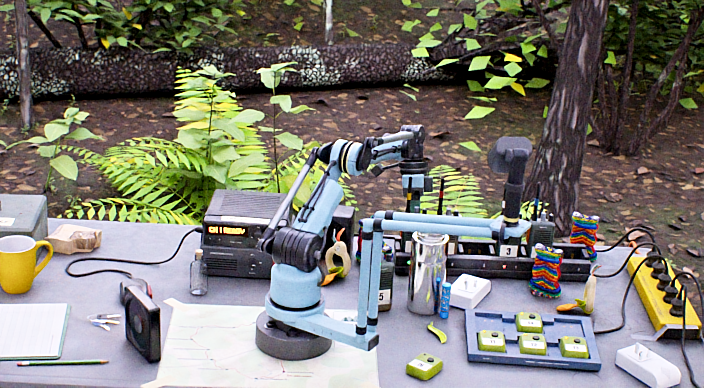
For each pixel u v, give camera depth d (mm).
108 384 2259
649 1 5531
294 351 2363
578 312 2636
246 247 2669
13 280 2541
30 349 2348
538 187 2724
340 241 2701
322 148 2462
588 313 2621
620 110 5512
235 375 2310
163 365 2329
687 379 2395
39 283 2619
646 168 5539
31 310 2493
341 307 2595
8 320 2449
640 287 2716
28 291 2582
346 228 2760
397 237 2801
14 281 2543
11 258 2515
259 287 2660
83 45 5911
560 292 2701
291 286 2338
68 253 2758
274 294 2367
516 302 2663
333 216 2754
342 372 2343
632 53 5318
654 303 2618
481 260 2746
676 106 5803
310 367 2353
